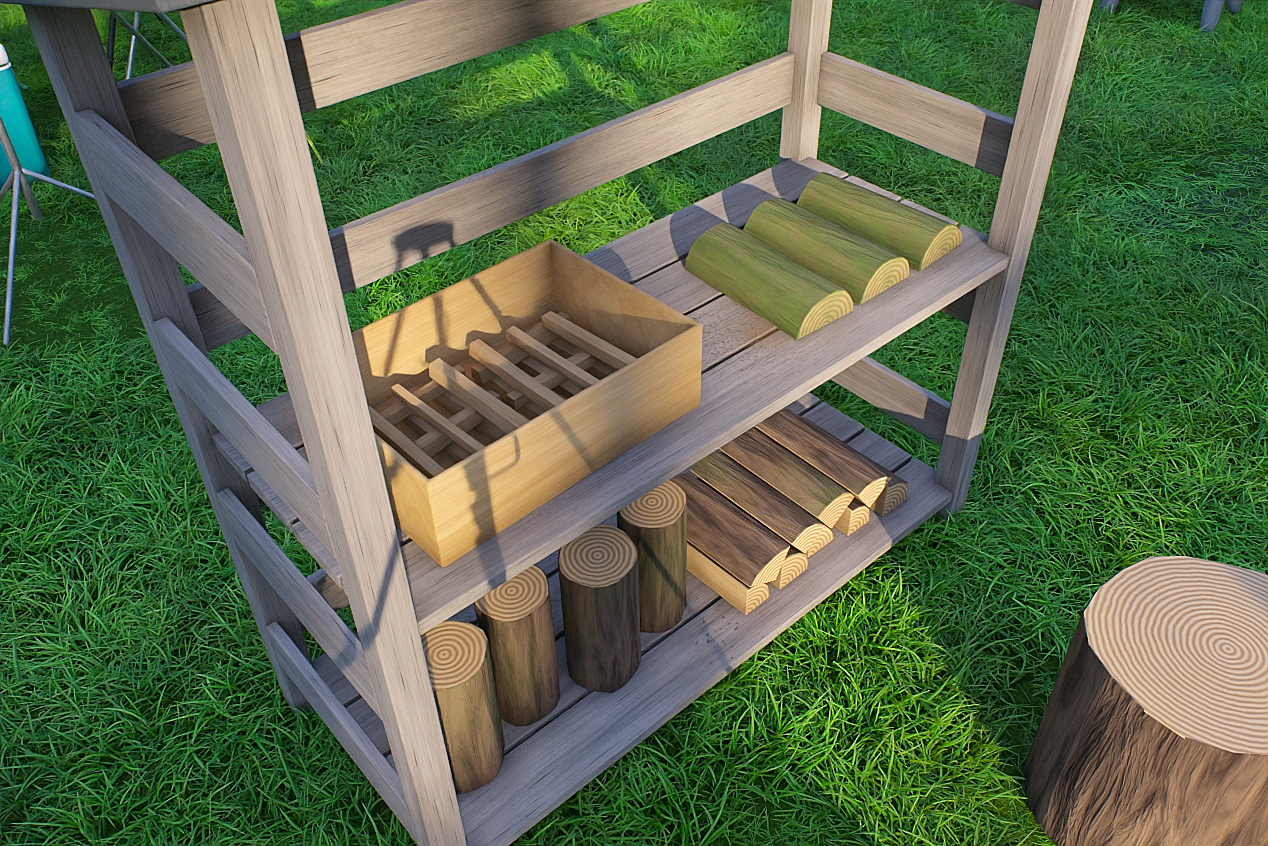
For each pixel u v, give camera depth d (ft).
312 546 4.129
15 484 7.246
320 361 2.977
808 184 5.909
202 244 3.158
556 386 4.754
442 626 4.946
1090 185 10.322
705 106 5.840
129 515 7.009
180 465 7.359
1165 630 4.739
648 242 5.789
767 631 5.922
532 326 5.162
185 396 4.457
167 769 5.649
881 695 5.920
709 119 5.911
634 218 9.933
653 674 5.717
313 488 3.468
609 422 4.328
